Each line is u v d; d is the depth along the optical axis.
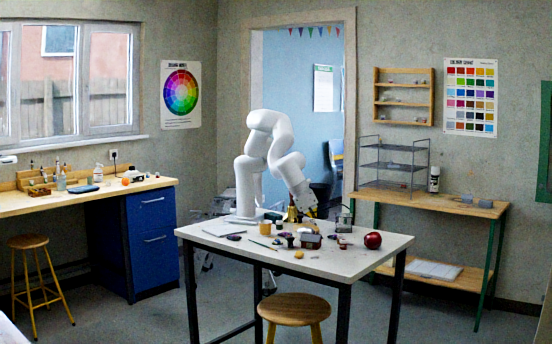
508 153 2.994
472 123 3.135
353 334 2.951
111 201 3.318
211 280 3.884
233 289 3.708
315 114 6.035
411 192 3.123
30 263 3.195
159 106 4.091
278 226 2.219
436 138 3.328
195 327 2.291
